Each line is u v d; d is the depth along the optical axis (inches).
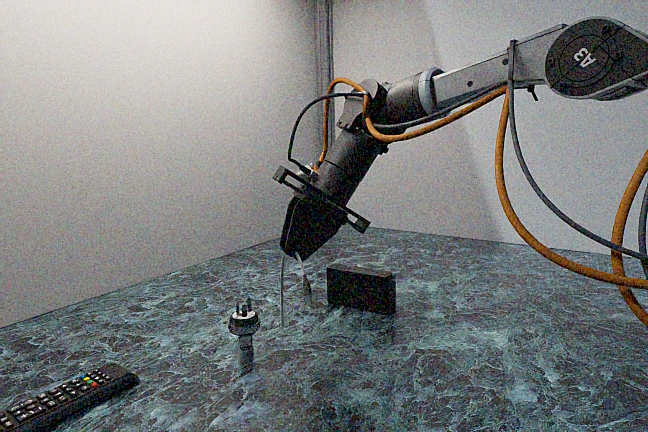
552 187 40.74
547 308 28.12
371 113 20.65
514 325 25.84
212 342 24.86
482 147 43.77
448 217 47.17
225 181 41.93
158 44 35.01
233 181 42.77
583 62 13.69
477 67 17.14
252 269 37.98
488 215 44.62
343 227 53.48
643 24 35.08
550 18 38.56
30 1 27.81
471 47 42.75
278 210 48.69
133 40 33.32
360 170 21.46
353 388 19.99
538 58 15.30
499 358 22.24
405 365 21.78
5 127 27.24
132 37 33.24
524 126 41.20
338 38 51.28
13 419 17.71
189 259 39.28
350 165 21.18
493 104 42.46
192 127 38.29
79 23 30.16
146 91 34.49
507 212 13.18
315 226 22.01
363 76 50.22
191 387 20.54
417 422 17.60
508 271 35.40
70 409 18.79
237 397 19.62
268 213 47.37
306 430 17.32
